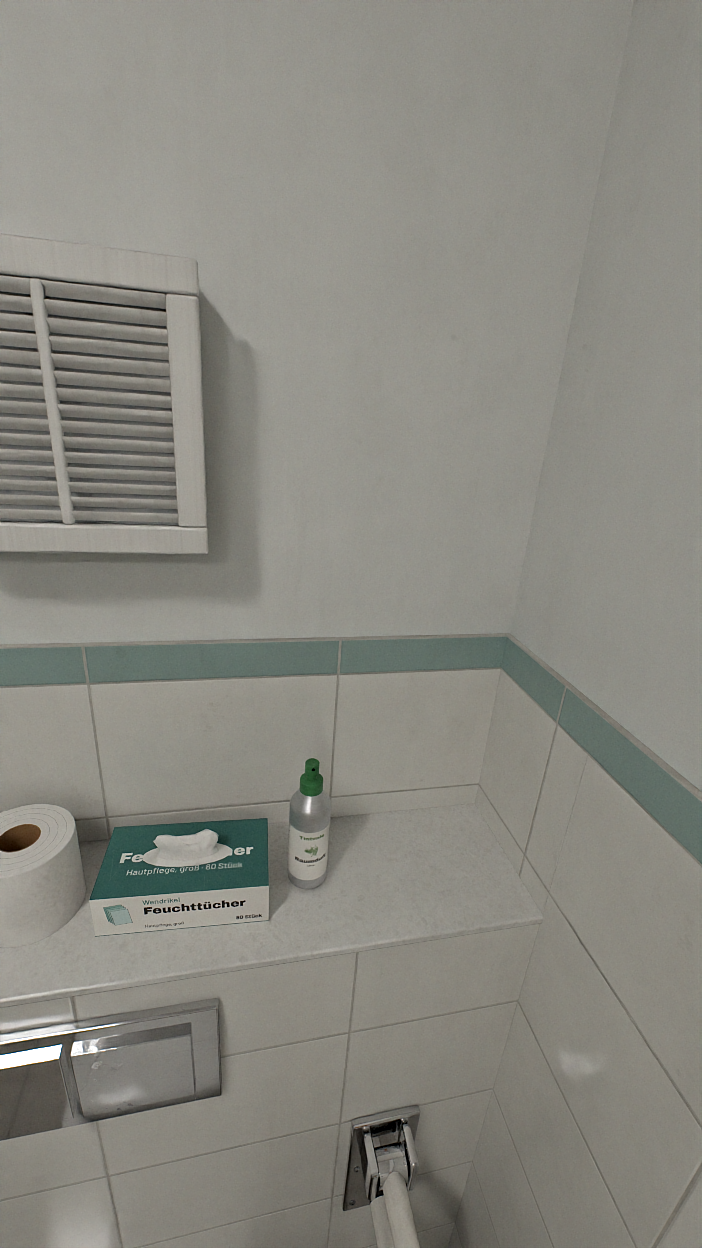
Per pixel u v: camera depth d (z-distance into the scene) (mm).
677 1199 455
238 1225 787
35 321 429
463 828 779
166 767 690
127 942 582
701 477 428
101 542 504
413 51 470
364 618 675
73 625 602
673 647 459
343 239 514
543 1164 658
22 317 427
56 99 435
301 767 735
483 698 755
